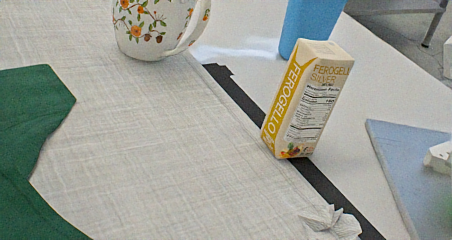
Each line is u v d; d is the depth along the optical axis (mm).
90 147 402
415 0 2790
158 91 492
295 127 435
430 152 487
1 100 418
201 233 358
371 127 526
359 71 653
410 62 722
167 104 478
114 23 516
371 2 2554
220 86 532
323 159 472
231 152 443
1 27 514
